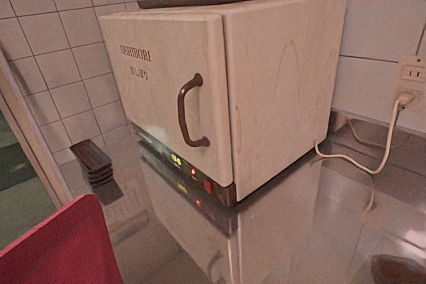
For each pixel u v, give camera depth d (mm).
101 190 598
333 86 585
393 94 538
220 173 446
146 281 396
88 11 1134
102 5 1162
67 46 1130
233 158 449
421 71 484
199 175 536
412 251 394
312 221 463
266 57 402
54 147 1244
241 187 486
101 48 1223
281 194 530
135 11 541
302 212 483
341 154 626
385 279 362
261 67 403
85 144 703
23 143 1146
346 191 518
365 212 468
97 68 1244
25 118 1127
